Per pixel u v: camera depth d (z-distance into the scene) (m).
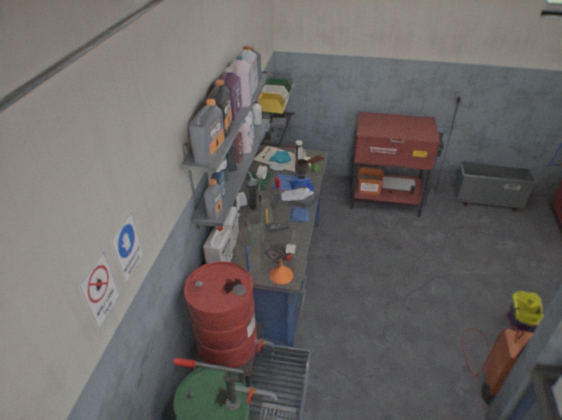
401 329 3.778
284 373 3.178
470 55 4.361
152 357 2.442
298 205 3.647
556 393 2.356
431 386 3.371
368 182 4.839
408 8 4.203
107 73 1.708
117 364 2.049
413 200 4.854
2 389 1.329
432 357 3.565
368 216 4.933
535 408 2.763
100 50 1.644
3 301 1.300
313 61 4.701
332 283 4.186
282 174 3.987
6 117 1.235
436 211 4.988
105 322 1.903
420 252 4.490
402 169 5.317
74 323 1.675
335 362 3.544
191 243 2.866
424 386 3.372
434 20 4.225
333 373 3.469
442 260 4.400
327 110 5.023
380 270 4.307
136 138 1.996
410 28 4.312
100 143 1.718
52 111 1.423
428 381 3.403
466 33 4.242
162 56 2.155
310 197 3.671
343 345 3.664
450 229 4.753
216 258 2.967
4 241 1.280
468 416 3.184
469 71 4.459
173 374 2.796
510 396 2.767
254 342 2.911
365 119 4.679
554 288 4.099
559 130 4.655
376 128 4.529
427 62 4.484
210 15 2.733
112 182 1.838
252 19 3.712
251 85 3.120
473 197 4.985
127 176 1.955
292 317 3.197
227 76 2.822
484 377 3.419
